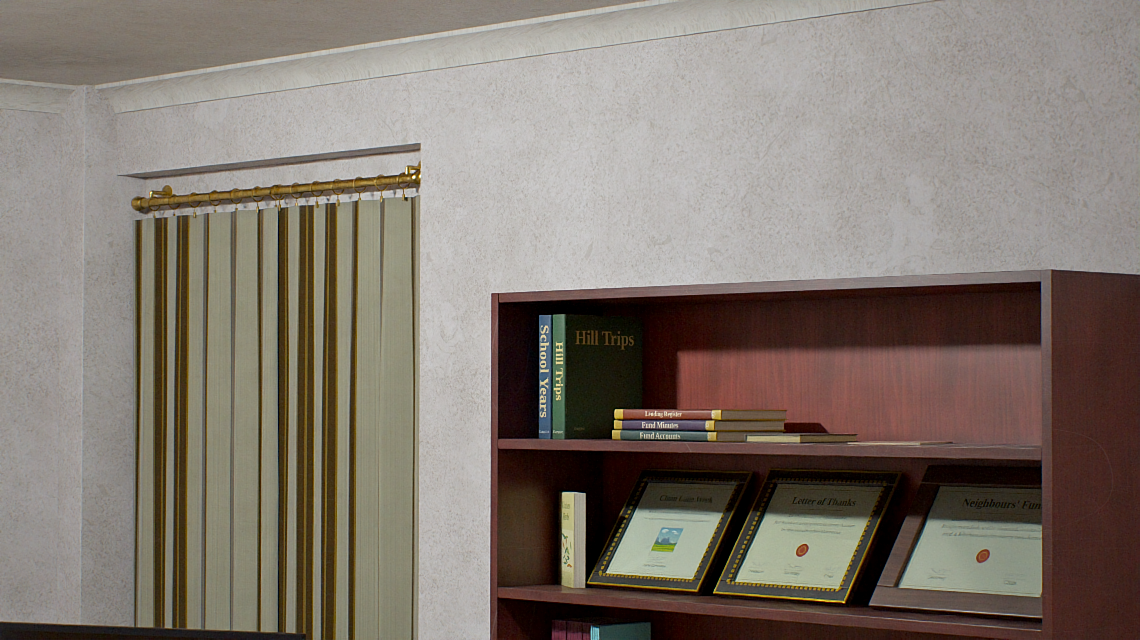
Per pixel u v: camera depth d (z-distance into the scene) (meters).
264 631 7.094
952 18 5.418
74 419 7.544
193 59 6.998
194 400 7.401
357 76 6.802
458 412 6.504
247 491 7.194
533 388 5.961
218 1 5.984
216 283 7.319
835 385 5.594
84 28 6.423
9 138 7.517
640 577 5.759
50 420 7.587
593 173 6.177
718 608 5.386
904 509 5.450
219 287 7.314
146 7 6.078
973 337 5.332
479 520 6.438
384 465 6.747
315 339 7.018
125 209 7.632
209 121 7.292
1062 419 4.816
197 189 7.498
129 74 7.323
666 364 5.959
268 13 6.167
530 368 5.956
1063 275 4.828
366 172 6.948
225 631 6.677
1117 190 5.114
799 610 5.242
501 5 6.032
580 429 5.835
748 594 5.503
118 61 7.044
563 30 6.212
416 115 6.649
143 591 7.520
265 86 7.084
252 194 7.185
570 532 5.888
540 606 5.961
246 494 7.195
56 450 7.598
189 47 6.762
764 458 5.736
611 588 5.823
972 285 4.976
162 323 7.519
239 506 7.200
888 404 5.488
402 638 6.729
